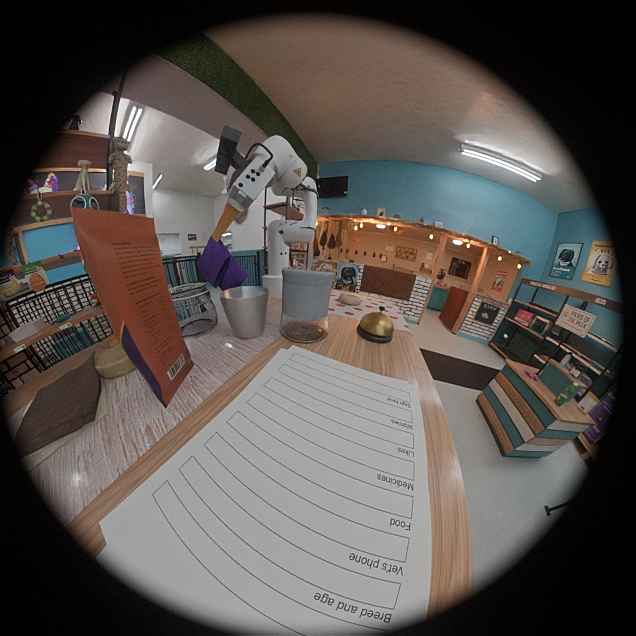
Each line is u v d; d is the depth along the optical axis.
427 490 0.057
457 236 1.635
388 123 0.828
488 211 1.167
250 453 0.090
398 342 0.273
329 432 0.113
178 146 1.004
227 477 0.070
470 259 3.135
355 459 0.090
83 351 0.445
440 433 0.101
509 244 1.170
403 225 2.082
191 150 1.198
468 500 0.294
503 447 0.432
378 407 0.136
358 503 0.060
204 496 0.053
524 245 0.986
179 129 0.711
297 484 0.073
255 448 0.094
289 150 0.179
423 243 3.742
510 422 0.471
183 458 0.072
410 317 2.751
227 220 0.207
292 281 0.205
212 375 0.164
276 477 0.076
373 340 0.264
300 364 0.197
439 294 3.793
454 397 1.030
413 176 1.545
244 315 0.217
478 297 1.873
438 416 0.120
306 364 0.197
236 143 0.120
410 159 1.371
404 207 1.900
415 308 2.625
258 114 0.692
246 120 0.659
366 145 1.349
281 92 0.554
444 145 0.810
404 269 4.434
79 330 0.872
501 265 1.989
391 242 4.231
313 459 0.091
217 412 0.122
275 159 0.179
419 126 0.704
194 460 0.073
